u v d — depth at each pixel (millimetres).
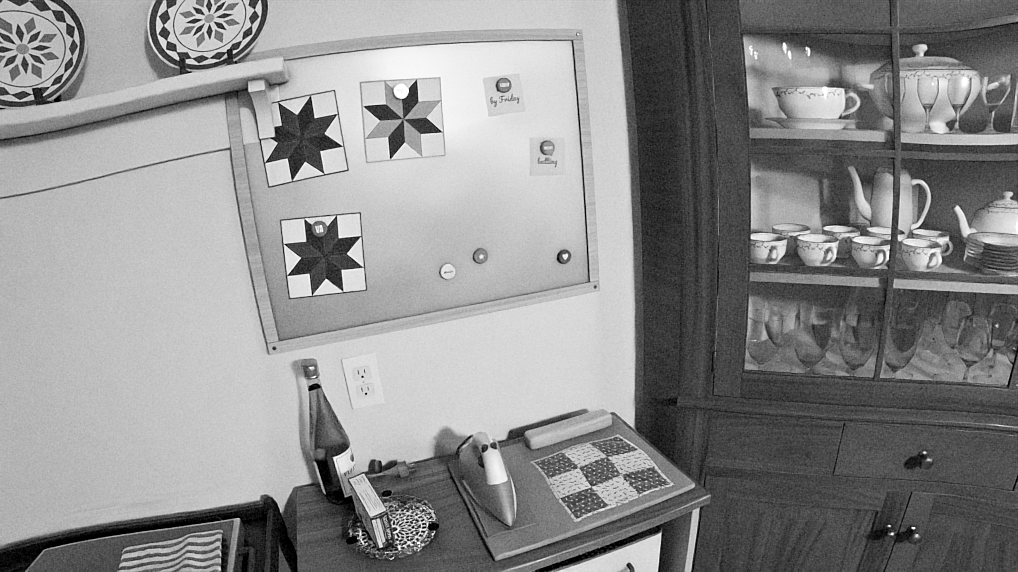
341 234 956
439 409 1129
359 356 1037
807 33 792
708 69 891
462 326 1100
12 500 845
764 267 957
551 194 1075
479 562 805
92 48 725
